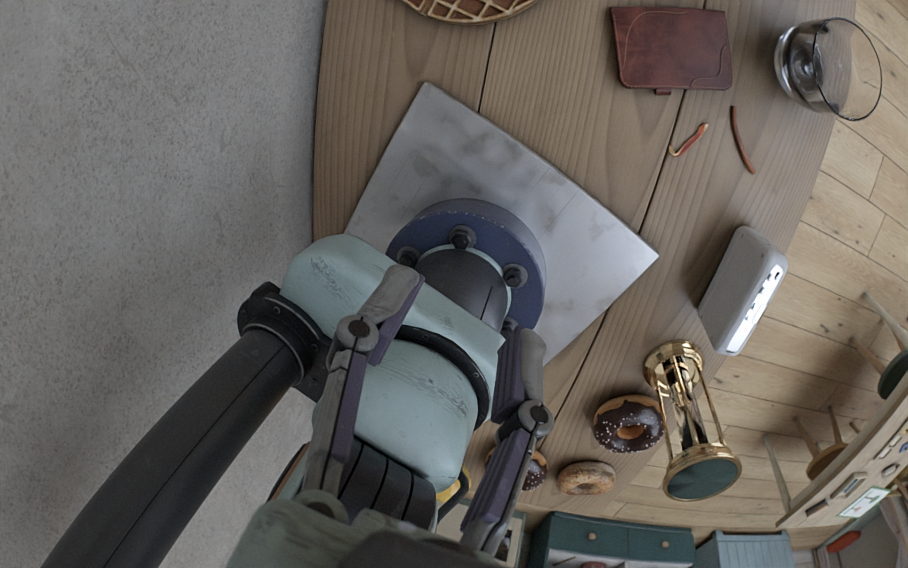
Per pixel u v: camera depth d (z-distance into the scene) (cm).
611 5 26.8
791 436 135.1
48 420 14.4
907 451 67.3
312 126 41.4
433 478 20.5
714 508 172.0
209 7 20.1
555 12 28.4
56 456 14.7
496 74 32.6
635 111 31.2
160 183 22.8
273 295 25.1
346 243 24.3
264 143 34.0
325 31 33.4
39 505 11.9
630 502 180.7
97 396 19.4
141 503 12.2
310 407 61.7
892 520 114.9
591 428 51.4
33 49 8.2
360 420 19.6
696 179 32.5
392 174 38.6
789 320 110.7
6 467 9.7
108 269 19.6
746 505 166.4
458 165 36.6
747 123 28.3
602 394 47.9
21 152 10.2
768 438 138.8
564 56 30.4
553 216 36.8
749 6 22.6
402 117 36.7
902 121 62.0
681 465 28.0
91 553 8.5
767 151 28.9
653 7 25.0
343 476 15.4
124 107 17.0
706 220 34.1
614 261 37.5
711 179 32.1
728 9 23.5
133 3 13.6
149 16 15.5
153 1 15.1
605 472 53.0
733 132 29.2
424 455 20.0
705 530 185.5
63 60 10.8
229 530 39.7
